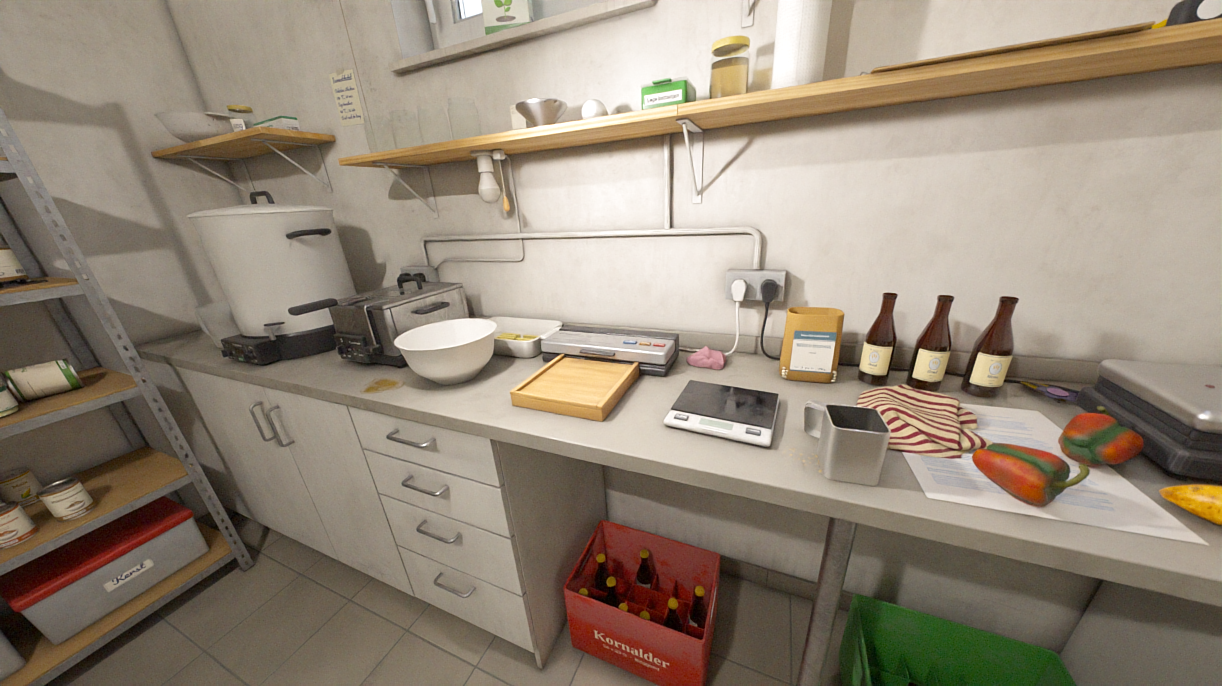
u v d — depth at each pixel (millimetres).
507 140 920
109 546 1298
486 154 1045
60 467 1385
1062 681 869
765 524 1284
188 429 1590
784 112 792
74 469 1414
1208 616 720
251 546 1670
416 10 1220
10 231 1243
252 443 1371
